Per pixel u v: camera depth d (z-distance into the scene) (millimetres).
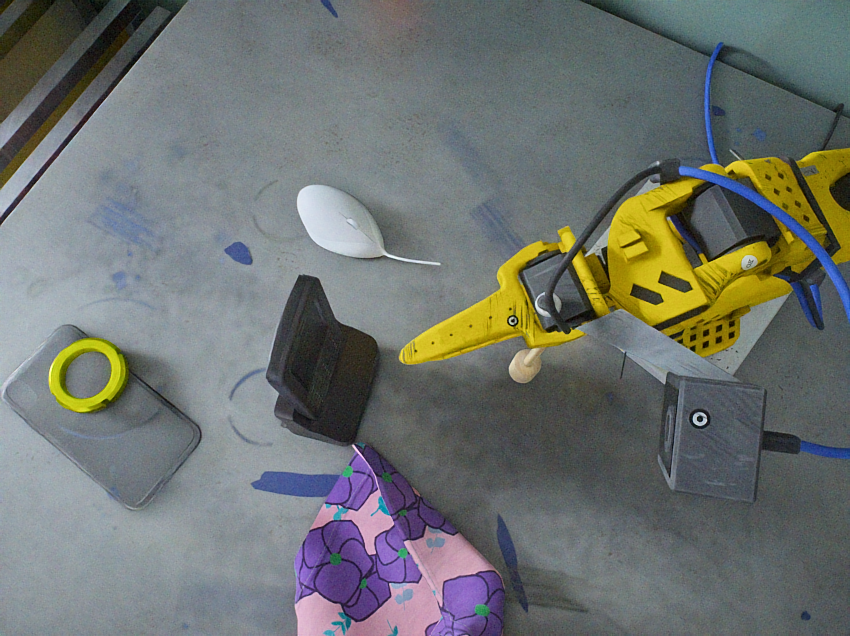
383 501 463
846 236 334
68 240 528
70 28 1179
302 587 434
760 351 512
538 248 305
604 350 510
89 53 1030
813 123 582
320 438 468
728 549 465
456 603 422
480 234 539
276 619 443
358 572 446
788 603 454
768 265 315
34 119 993
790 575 460
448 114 575
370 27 604
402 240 536
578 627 446
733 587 456
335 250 526
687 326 378
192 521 462
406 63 592
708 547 465
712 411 257
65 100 1069
